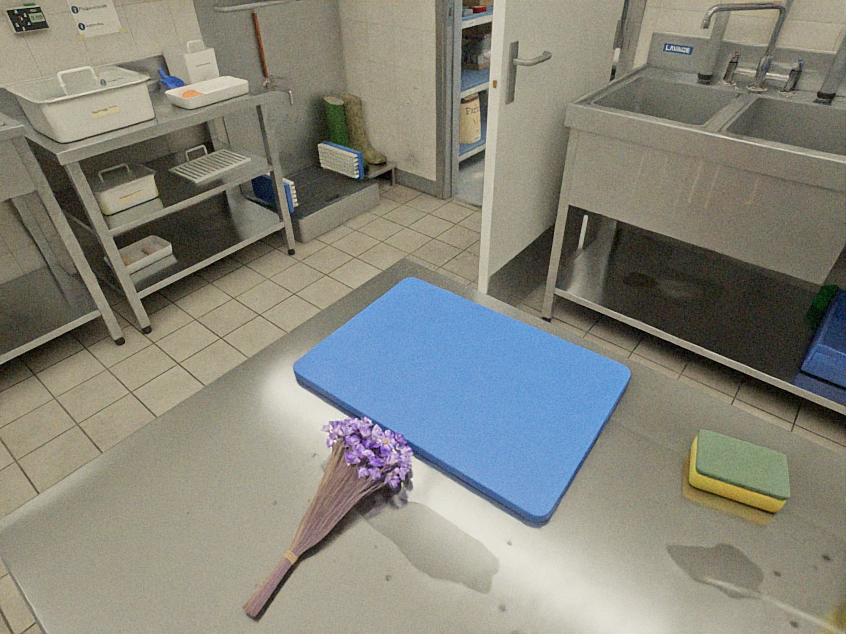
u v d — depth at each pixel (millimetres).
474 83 3149
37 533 552
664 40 1977
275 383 722
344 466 579
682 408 679
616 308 1987
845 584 502
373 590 504
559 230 1944
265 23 2633
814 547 531
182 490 592
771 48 1728
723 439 599
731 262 2244
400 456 578
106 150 1783
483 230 1847
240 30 2547
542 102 1771
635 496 580
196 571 519
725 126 1514
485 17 2956
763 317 1936
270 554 533
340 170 3104
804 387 1657
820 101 1688
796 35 1736
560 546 536
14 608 1351
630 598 494
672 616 481
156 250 2350
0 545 542
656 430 651
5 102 1954
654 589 501
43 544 542
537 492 569
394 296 851
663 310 1975
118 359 2089
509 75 1530
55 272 2225
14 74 1954
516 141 1731
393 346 757
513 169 1790
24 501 1593
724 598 493
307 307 2343
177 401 1910
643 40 2036
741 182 1456
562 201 1873
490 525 556
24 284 2157
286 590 504
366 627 478
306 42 2861
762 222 1472
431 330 784
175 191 2172
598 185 1742
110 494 588
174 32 2328
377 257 2660
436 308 825
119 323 2269
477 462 600
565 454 607
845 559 521
